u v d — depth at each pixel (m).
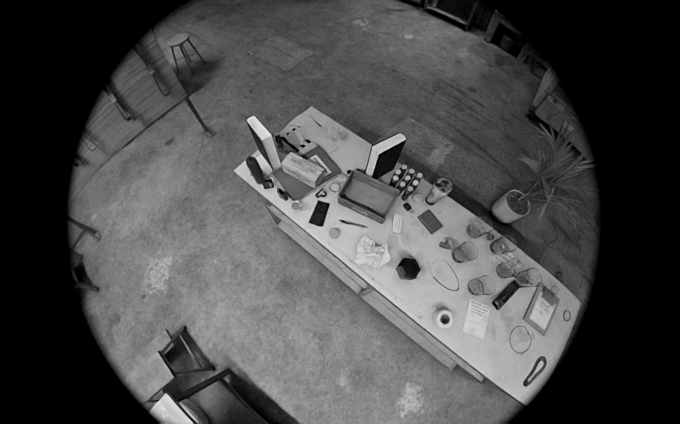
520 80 2.935
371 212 1.060
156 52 1.508
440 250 1.076
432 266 1.048
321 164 1.214
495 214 2.078
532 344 0.916
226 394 1.393
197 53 2.749
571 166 1.393
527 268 1.046
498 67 3.013
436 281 1.023
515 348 0.913
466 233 1.108
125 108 1.567
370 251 1.036
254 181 1.196
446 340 0.932
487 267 1.048
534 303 0.972
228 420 1.331
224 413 1.346
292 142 1.280
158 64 1.590
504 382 0.861
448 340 0.932
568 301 0.981
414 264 0.986
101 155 1.642
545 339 0.920
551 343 0.911
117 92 1.453
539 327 0.932
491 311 0.974
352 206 1.101
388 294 1.001
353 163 1.245
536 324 0.937
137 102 1.650
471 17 3.098
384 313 1.729
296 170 1.116
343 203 1.122
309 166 1.125
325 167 1.207
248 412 1.357
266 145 1.046
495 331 0.942
